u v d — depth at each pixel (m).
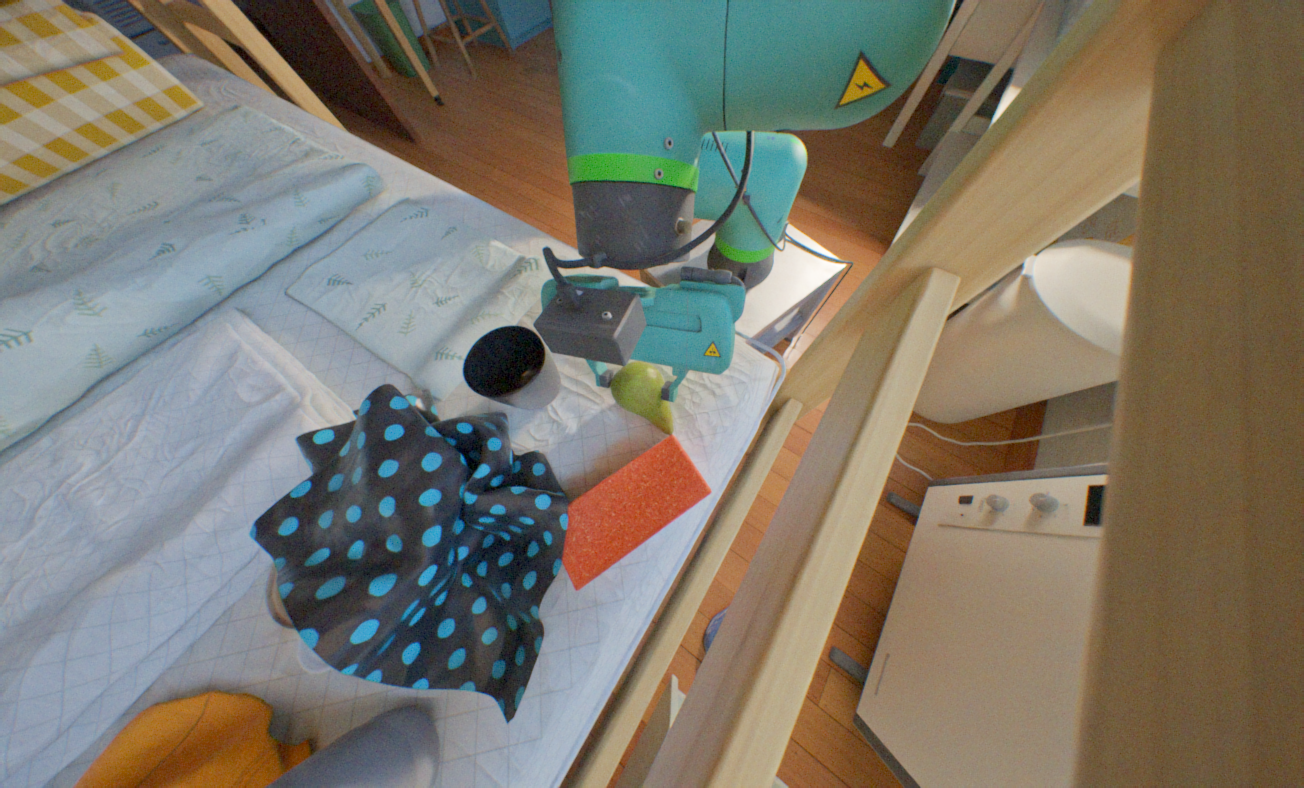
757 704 0.119
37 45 0.497
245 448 0.318
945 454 0.820
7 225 0.499
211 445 0.334
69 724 0.236
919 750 0.456
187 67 0.763
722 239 0.591
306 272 0.444
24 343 0.326
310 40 1.276
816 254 0.693
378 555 0.214
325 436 0.260
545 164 1.390
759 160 0.457
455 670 0.258
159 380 0.366
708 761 0.118
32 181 0.557
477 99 1.638
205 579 0.270
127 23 1.619
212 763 0.228
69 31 0.511
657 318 0.267
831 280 0.699
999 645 0.437
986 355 0.632
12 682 0.232
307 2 1.084
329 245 0.489
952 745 0.423
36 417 0.354
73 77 0.539
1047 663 0.382
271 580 0.213
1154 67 0.104
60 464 0.331
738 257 0.600
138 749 0.244
